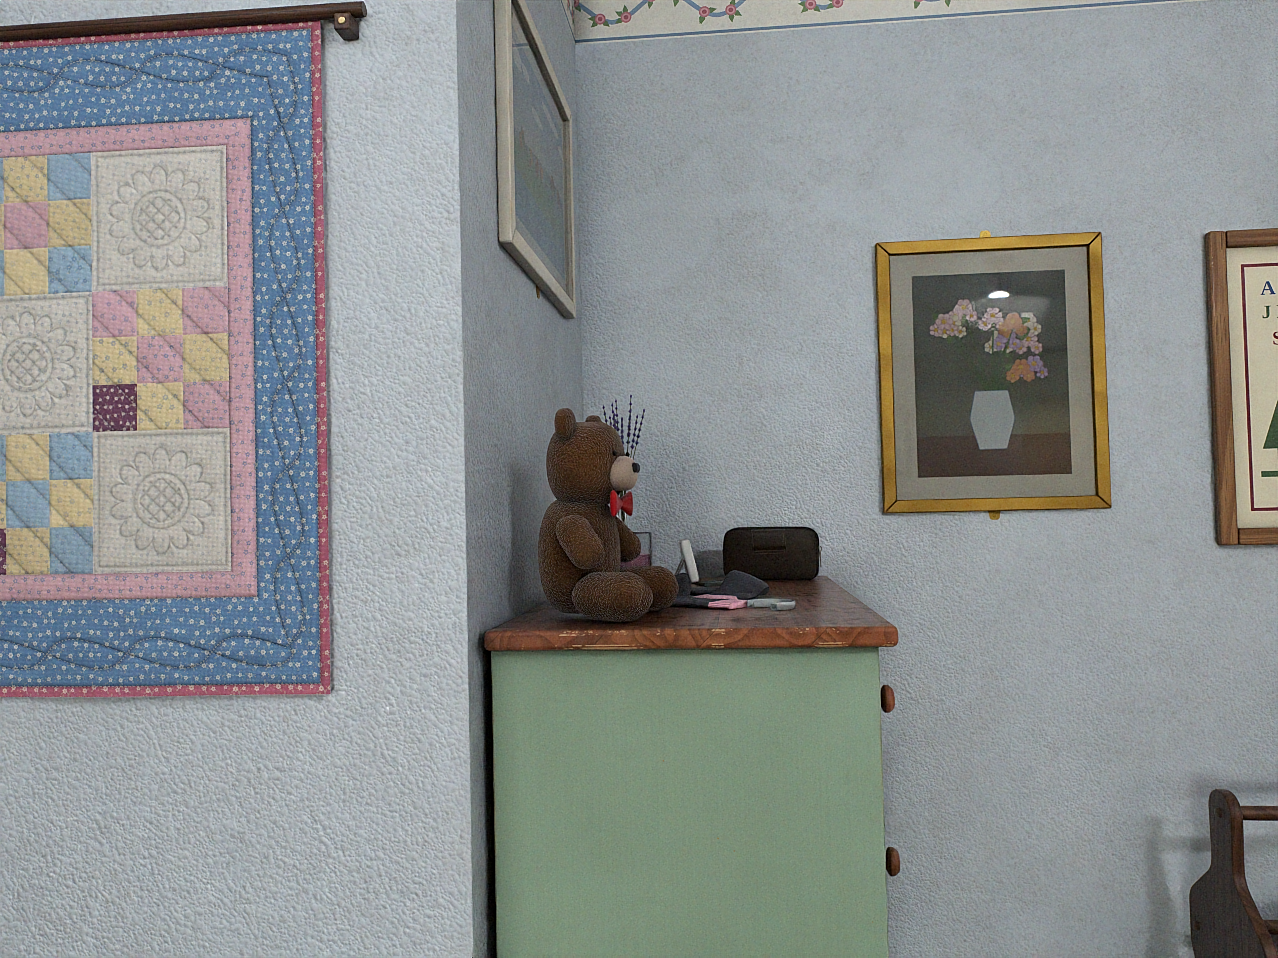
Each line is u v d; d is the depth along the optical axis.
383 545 1.061
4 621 1.088
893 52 1.870
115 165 1.089
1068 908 1.796
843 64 1.878
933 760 1.826
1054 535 1.817
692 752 1.064
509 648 1.069
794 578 1.710
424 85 1.071
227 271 1.074
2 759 1.094
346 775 1.058
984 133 1.850
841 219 1.870
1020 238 1.820
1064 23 1.842
